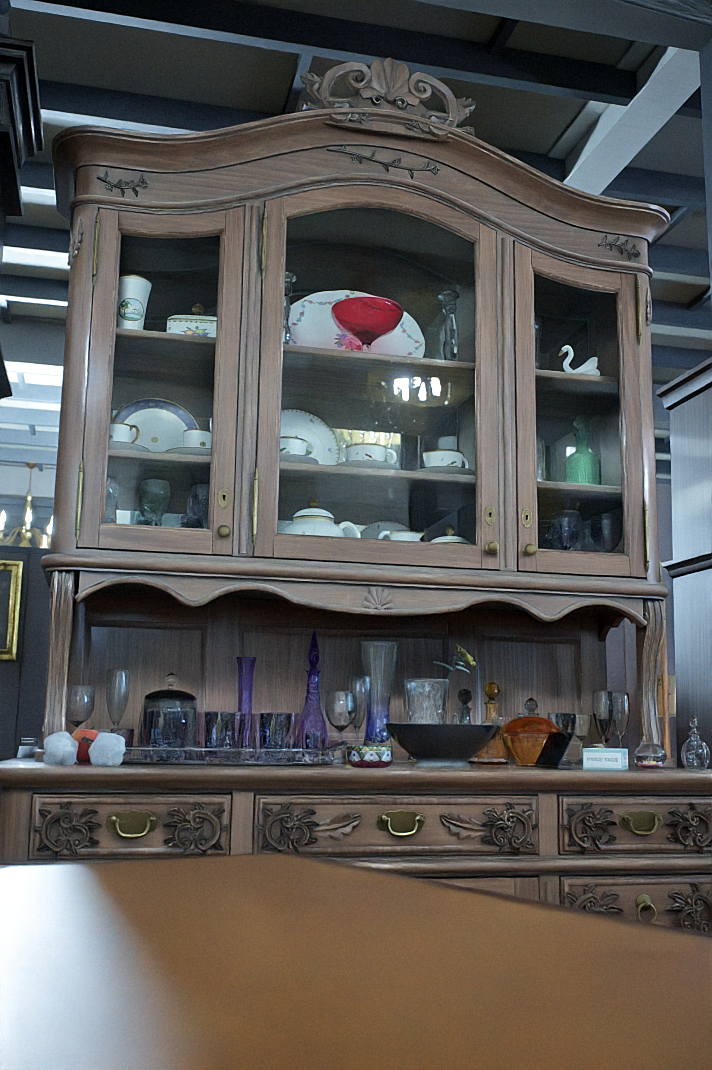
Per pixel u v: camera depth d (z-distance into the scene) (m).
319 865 1.180
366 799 1.913
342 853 1.889
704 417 2.582
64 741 1.827
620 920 0.853
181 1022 0.531
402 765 2.142
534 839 1.972
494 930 0.799
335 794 1.923
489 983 0.627
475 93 3.914
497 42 3.556
